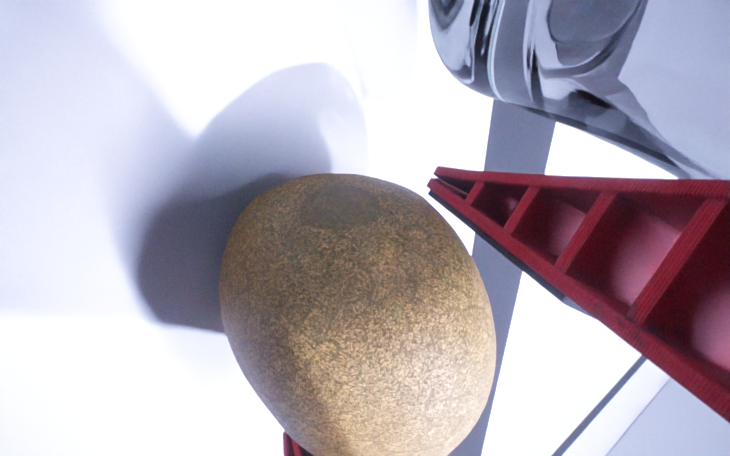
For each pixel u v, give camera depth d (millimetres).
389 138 115
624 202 60
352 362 69
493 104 135
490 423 266
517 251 68
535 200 70
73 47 67
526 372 266
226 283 80
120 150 77
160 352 100
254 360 76
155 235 88
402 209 80
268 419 135
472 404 78
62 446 95
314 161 103
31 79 66
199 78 80
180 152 84
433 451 80
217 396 117
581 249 60
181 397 110
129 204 82
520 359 249
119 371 96
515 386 264
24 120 67
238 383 120
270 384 76
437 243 77
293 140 98
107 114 74
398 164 121
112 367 95
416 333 69
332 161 107
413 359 69
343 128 104
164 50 75
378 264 72
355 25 95
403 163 122
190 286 98
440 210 142
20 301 78
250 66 85
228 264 81
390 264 72
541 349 264
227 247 84
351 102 103
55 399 90
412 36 105
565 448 443
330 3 89
